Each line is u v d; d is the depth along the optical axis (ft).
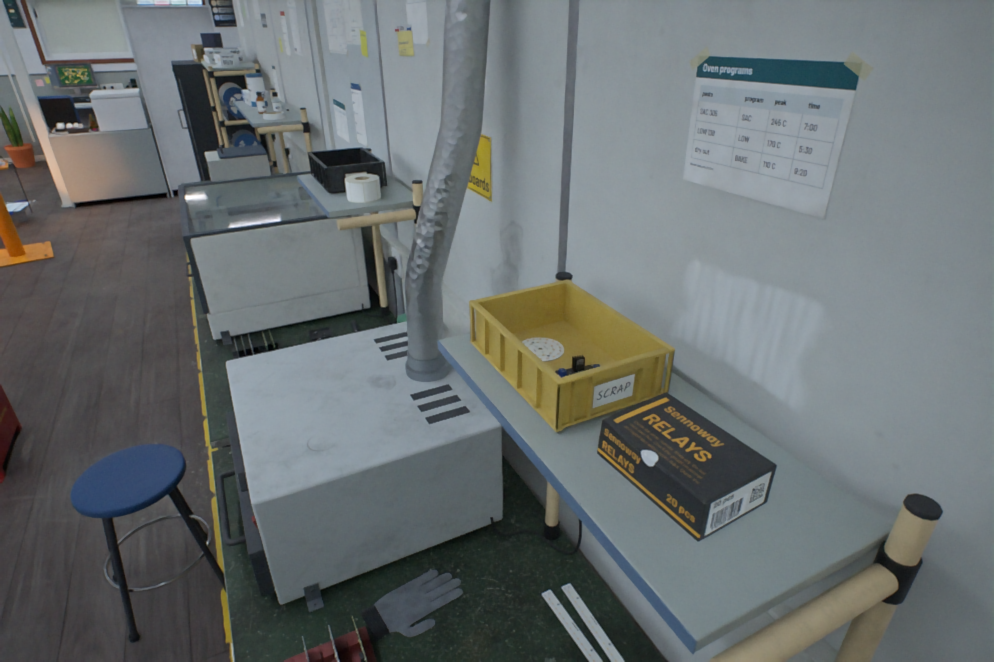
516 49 3.540
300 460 3.507
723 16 2.184
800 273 2.133
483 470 3.904
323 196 5.317
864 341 1.971
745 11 2.097
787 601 2.550
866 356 1.976
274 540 3.369
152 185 20.779
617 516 1.900
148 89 19.592
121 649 6.017
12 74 25.034
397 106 5.748
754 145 2.182
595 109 2.987
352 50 6.731
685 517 1.825
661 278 2.821
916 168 1.710
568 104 3.182
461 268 5.168
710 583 1.674
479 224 4.608
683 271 2.675
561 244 3.567
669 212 2.671
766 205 2.198
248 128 15.355
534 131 3.564
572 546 4.062
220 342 6.643
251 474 3.402
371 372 4.372
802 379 2.226
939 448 1.828
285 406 3.995
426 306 4.011
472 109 3.530
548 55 3.254
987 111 1.529
